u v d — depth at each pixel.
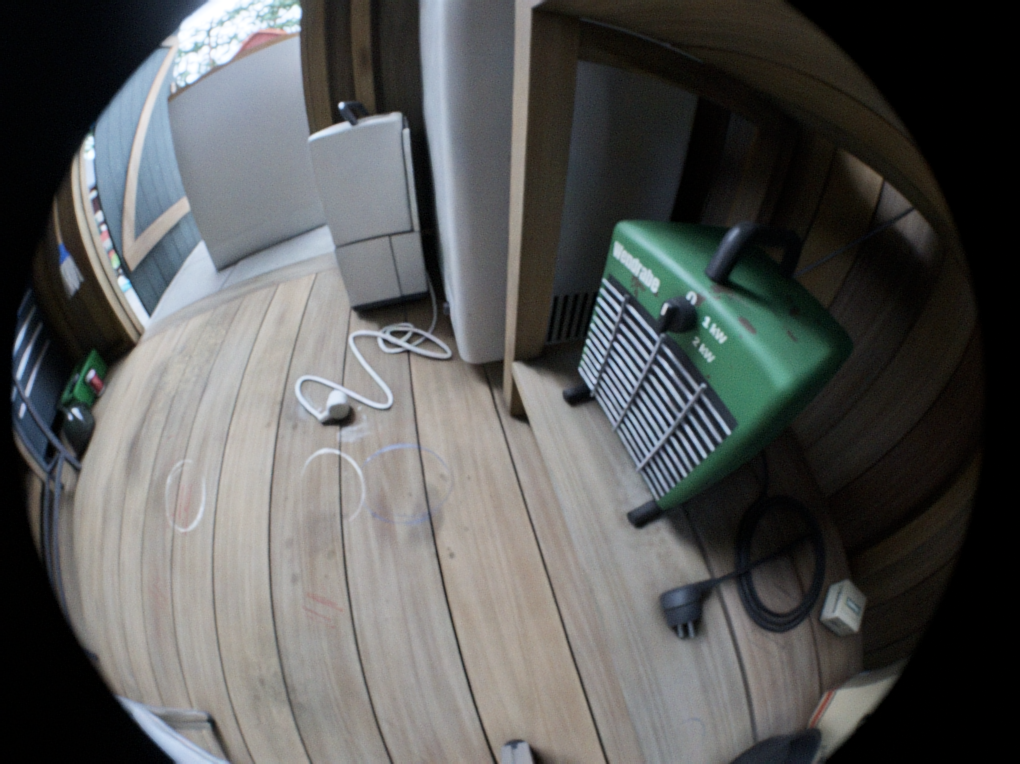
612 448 0.371
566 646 0.342
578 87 0.245
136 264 0.640
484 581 0.400
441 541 0.434
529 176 0.254
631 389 0.283
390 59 0.472
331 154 0.424
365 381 0.609
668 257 0.202
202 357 0.661
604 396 0.333
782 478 0.334
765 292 0.185
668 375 0.233
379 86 0.531
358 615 0.357
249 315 0.760
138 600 0.248
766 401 0.148
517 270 0.342
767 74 0.091
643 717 0.182
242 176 0.770
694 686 0.195
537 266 0.339
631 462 0.360
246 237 0.965
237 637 0.293
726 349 0.171
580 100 0.259
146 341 0.732
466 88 0.232
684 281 0.191
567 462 0.361
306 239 1.054
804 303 0.186
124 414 0.525
